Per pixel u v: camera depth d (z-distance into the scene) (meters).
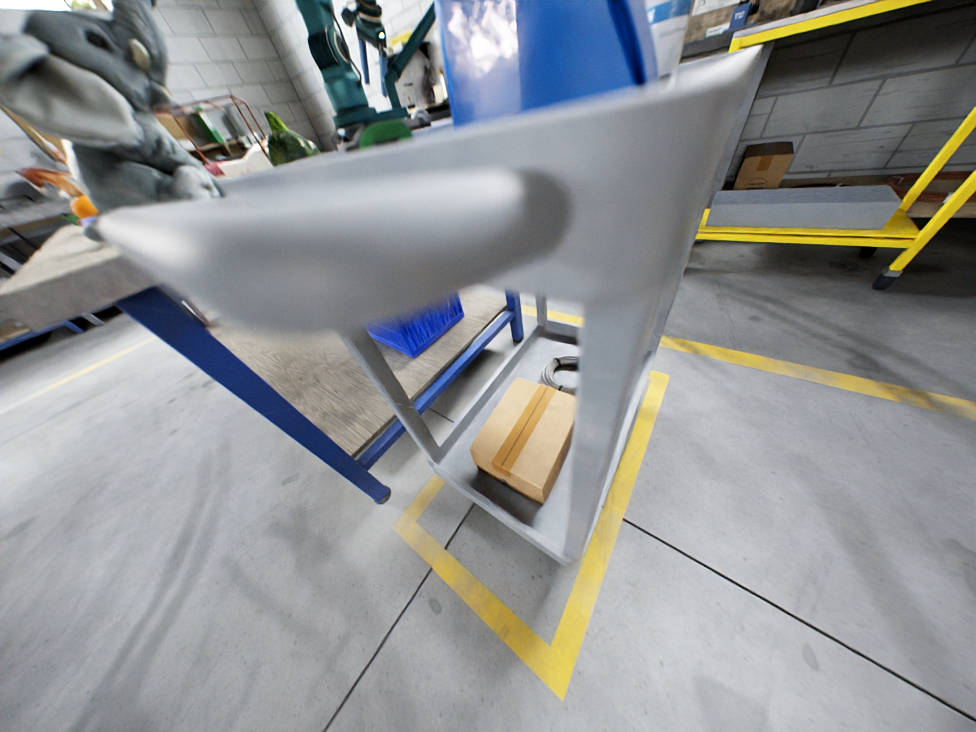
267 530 0.847
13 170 2.381
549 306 1.461
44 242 2.589
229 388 0.450
